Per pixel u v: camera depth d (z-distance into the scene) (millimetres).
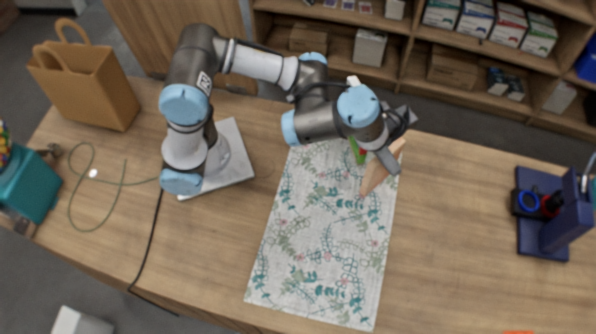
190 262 814
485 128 2184
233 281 795
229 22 797
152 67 1048
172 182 709
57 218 855
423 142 996
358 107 554
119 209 876
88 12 2808
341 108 563
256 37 2189
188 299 769
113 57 857
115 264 802
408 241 849
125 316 1572
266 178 931
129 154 962
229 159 937
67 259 1070
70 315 1247
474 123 2202
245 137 995
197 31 574
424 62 2300
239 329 1258
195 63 539
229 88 1059
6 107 2246
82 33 819
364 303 773
